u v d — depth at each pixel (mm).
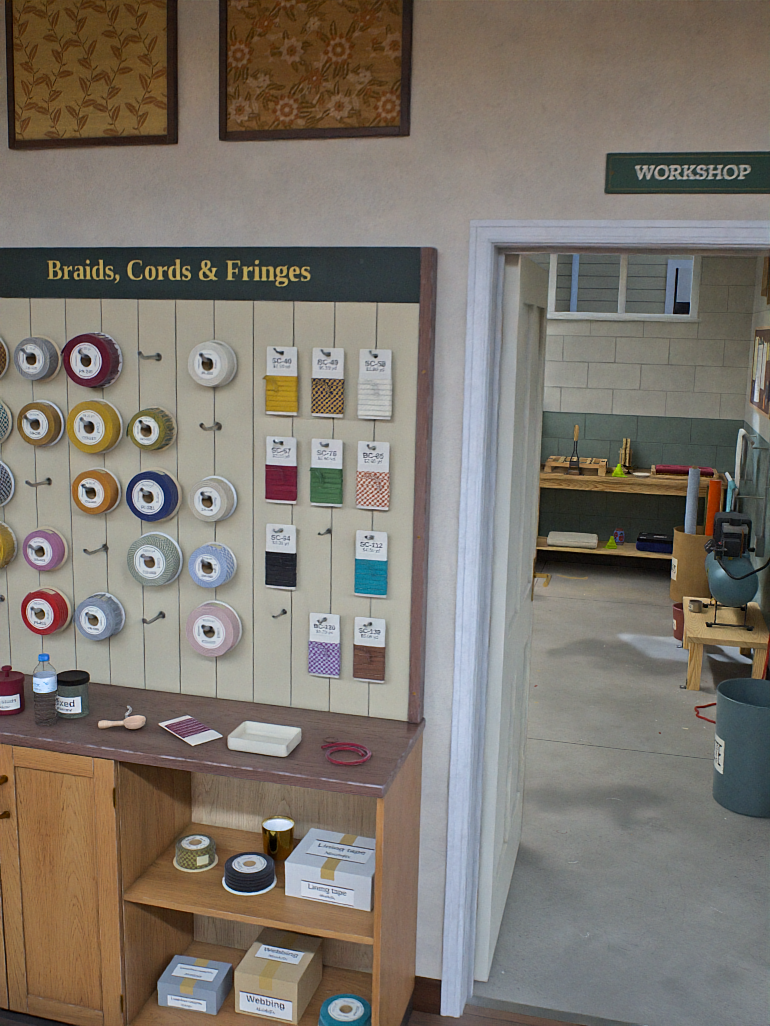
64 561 2731
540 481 7640
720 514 5667
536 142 2324
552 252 2431
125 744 2387
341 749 2385
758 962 2998
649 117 2253
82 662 2789
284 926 2360
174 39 2481
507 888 3321
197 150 2533
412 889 2619
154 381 2596
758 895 3367
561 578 7716
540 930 3151
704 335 7714
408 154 2402
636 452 7986
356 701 2598
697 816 3926
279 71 2429
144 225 2602
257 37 2429
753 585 5271
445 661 2587
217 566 2556
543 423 8135
